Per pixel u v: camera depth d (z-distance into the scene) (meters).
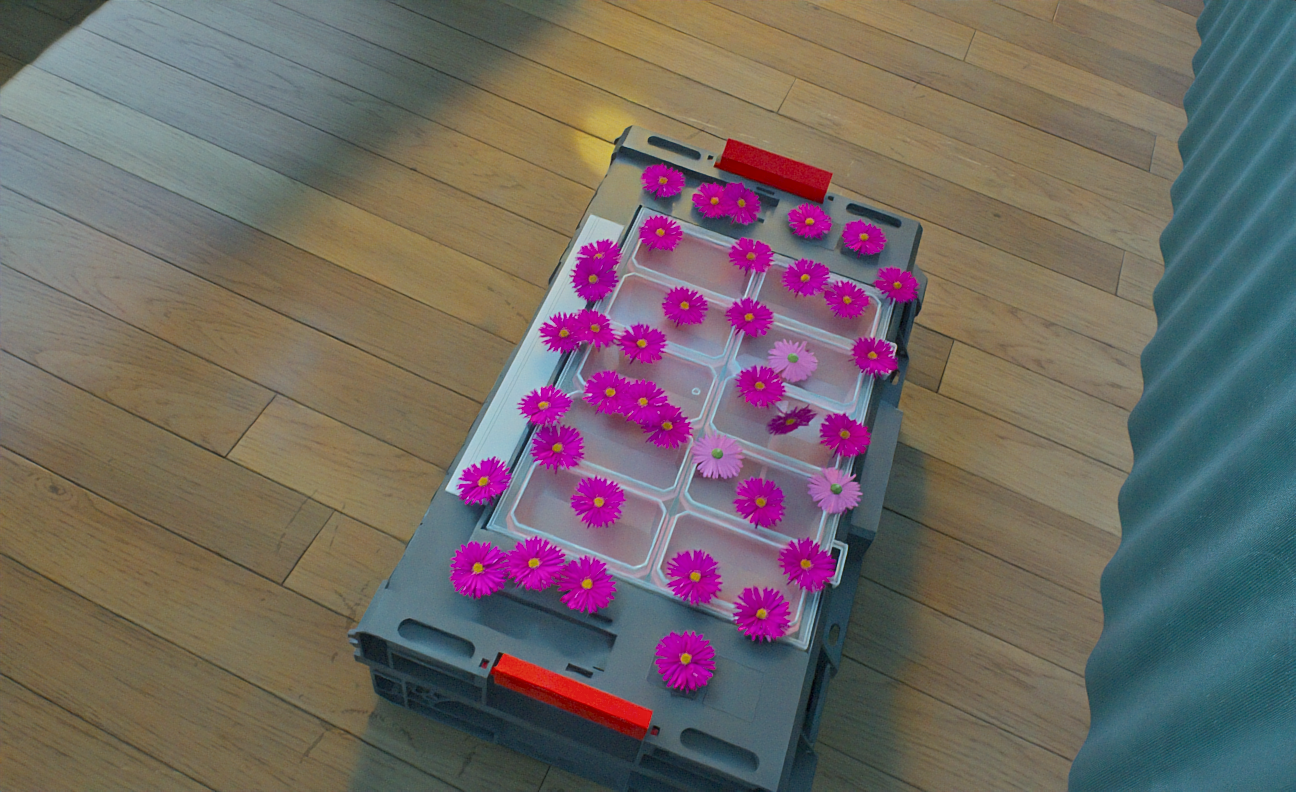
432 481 1.011
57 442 0.980
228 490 0.977
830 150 1.364
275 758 0.850
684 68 1.417
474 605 0.775
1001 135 1.427
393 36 1.371
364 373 1.071
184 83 1.270
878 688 0.955
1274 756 0.619
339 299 1.119
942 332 1.211
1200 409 0.957
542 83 1.360
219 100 1.262
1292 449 0.761
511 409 0.876
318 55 1.331
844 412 0.920
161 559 0.931
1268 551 0.727
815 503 0.891
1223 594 0.770
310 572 0.943
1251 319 0.937
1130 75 1.546
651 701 0.743
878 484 0.884
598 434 0.924
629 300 0.999
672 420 0.872
